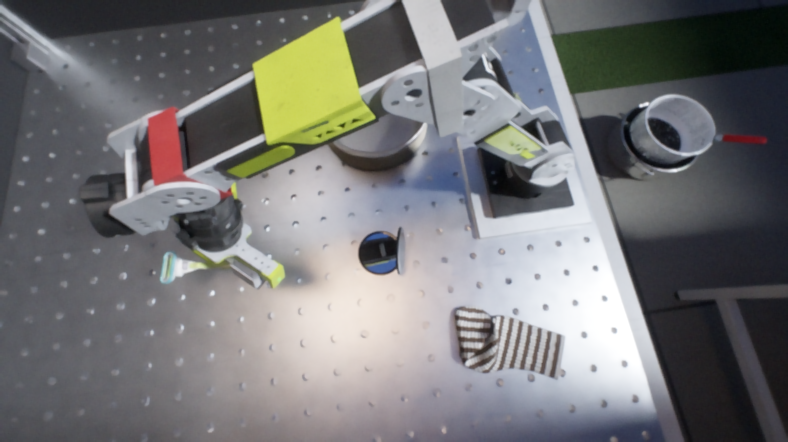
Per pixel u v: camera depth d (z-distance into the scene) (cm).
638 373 52.1
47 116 65.7
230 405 51.6
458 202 60.0
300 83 22.6
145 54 69.4
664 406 51.2
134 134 27.9
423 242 58.1
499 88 24.9
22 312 55.7
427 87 21.4
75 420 51.3
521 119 42.4
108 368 53.3
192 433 50.7
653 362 52.8
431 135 63.6
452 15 19.9
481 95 24.0
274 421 51.0
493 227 57.6
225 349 53.8
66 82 67.8
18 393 52.4
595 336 53.7
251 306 55.6
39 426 51.2
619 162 156.3
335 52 22.1
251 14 71.7
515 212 56.7
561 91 66.2
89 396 52.2
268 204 60.3
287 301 55.7
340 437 50.3
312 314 55.1
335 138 24.5
